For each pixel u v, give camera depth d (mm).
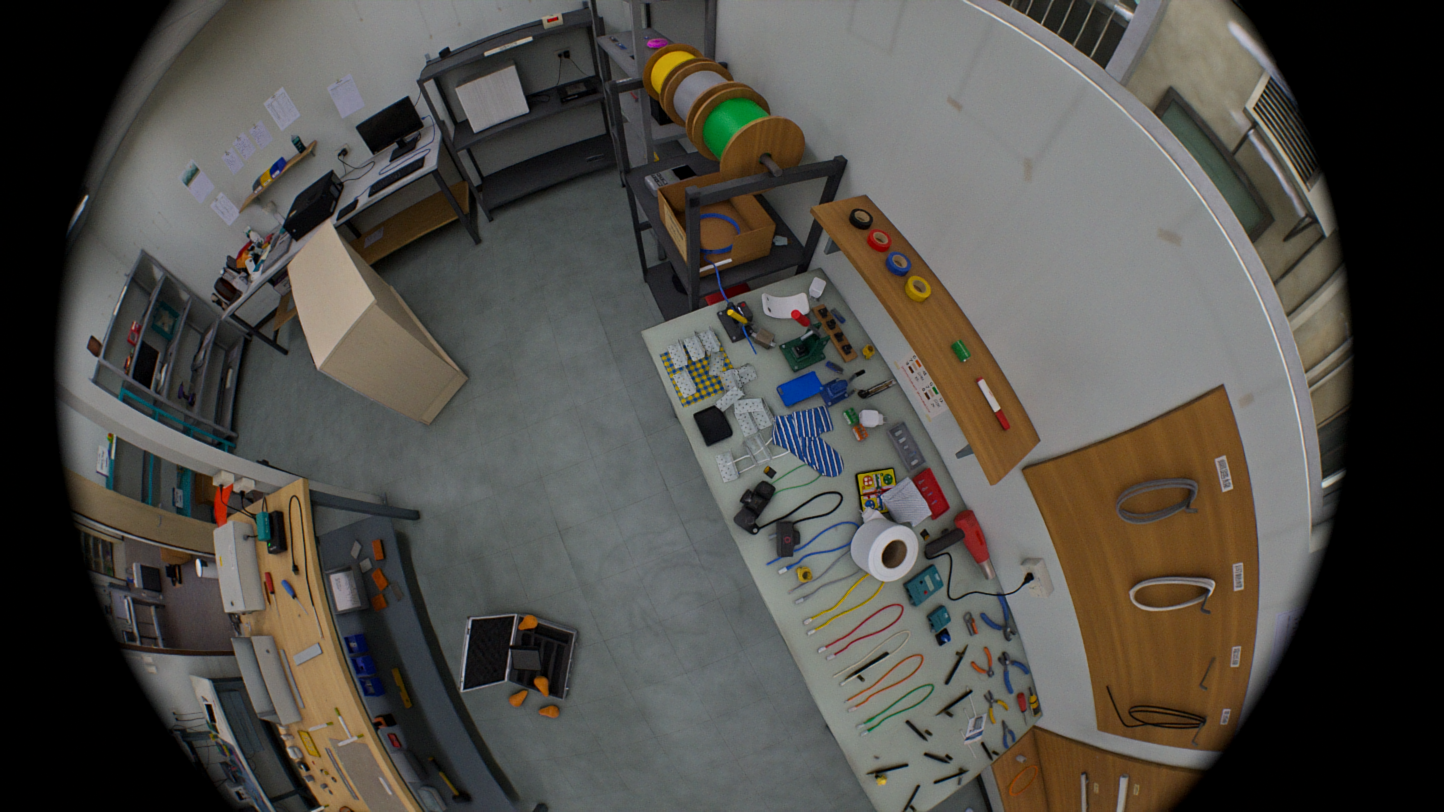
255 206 1415
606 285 2302
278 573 728
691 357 1158
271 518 774
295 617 669
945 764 583
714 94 900
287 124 1193
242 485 721
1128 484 406
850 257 843
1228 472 176
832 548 929
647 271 2220
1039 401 632
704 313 1228
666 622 1530
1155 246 286
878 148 812
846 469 1021
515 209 2624
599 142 2769
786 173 905
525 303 2247
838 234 864
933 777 565
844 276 1214
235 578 565
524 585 1569
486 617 1266
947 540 888
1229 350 181
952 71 502
